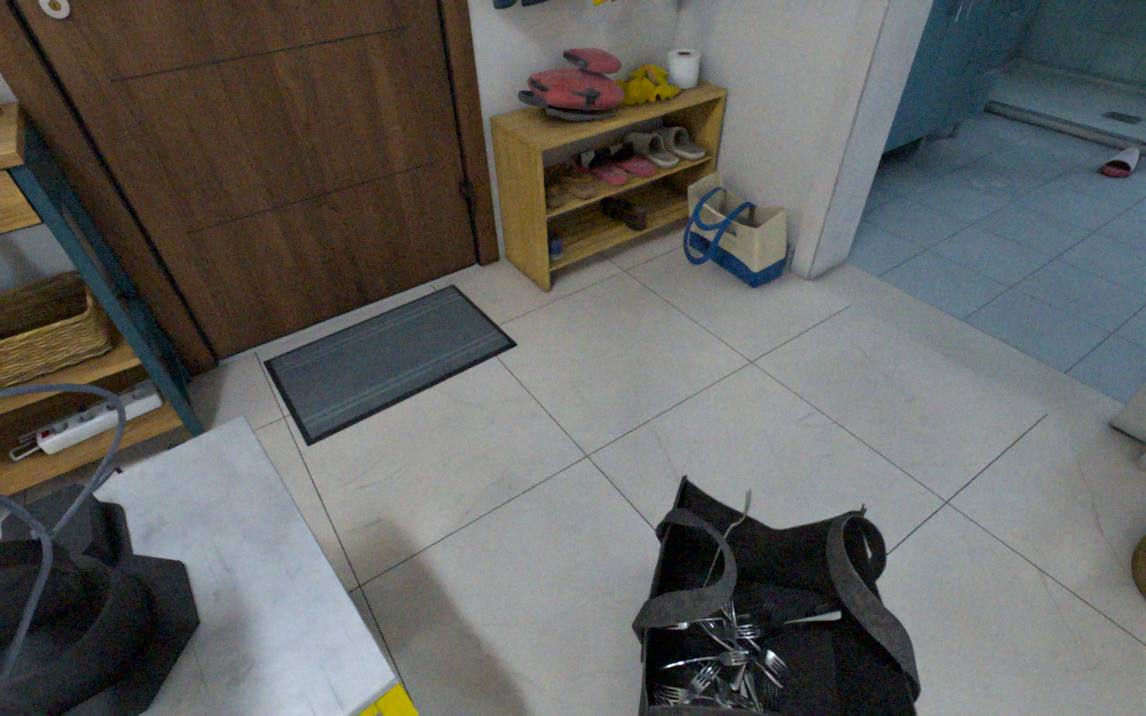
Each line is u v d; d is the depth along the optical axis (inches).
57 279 55.20
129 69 52.10
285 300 71.91
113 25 49.97
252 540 27.75
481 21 67.17
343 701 22.52
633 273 83.48
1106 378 65.77
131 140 54.90
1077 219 91.10
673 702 42.73
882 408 63.36
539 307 78.20
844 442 60.08
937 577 49.27
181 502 29.44
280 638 24.34
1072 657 44.37
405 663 45.33
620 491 56.42
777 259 78.90
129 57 51.66
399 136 68.96
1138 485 55.37
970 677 43.54
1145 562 47.35
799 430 61.41
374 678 23.10
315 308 74.75
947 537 51.95
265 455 31.52
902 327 73.20
